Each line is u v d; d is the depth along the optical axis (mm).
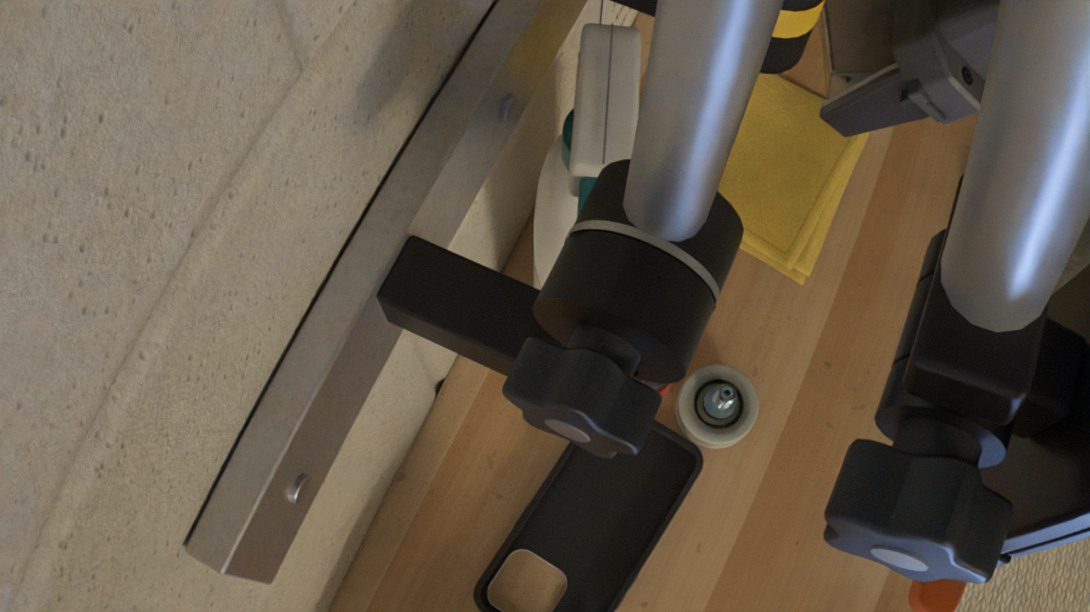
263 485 293
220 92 207
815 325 583
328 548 468
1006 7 88
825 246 603
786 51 373
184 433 260
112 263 192
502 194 515
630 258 215
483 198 480
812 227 599
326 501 431
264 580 326
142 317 214
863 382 569
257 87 223
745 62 150
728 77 153
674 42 150
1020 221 110
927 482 143
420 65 321
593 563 528
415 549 533
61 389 189
